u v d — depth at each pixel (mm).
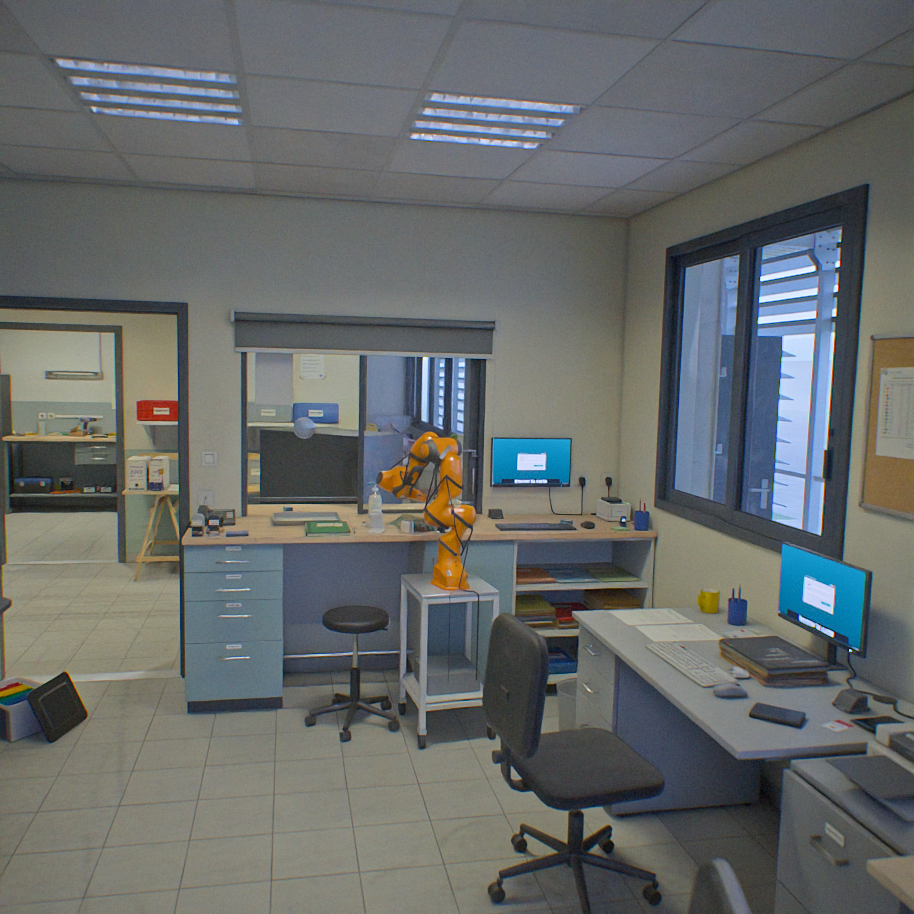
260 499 4872
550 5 2175
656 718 3361
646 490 4789
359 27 2343
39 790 3489
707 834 3275
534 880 2949
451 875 2966
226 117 3207
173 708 4361
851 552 3049
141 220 4510
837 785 2199
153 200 4511
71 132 3471
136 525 7562
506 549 4488
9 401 10196
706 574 4101
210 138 3512
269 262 4662
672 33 2327
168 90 2931
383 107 3045
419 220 4800
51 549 8044
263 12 2259
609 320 5085
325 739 4038
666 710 3366
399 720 4279
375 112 3105
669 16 2224
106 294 4513
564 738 3015
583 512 5180
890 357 2835
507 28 2326
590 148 3526
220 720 4227
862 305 2996
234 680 4273
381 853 3092
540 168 3883
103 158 3897
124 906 2753
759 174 3653
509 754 2764
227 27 2366
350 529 4474
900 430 2787
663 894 2886
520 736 2624
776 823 3369
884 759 2210
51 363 10334
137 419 7177
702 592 3726
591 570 4942
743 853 3149
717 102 2901
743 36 2343
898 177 2821
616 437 5172
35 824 3231
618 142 3425
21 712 3946
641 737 3357
